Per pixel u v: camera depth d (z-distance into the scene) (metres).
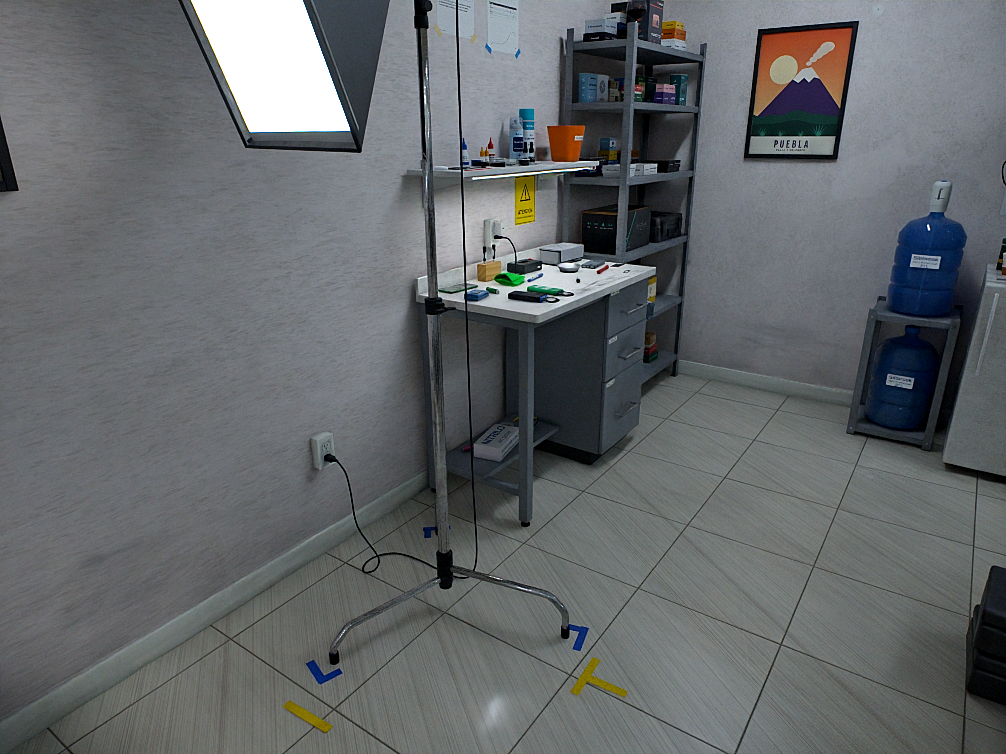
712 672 1.851
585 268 2.960
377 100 2.197
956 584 2.205
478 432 3.073
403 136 2.325
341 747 1.630
